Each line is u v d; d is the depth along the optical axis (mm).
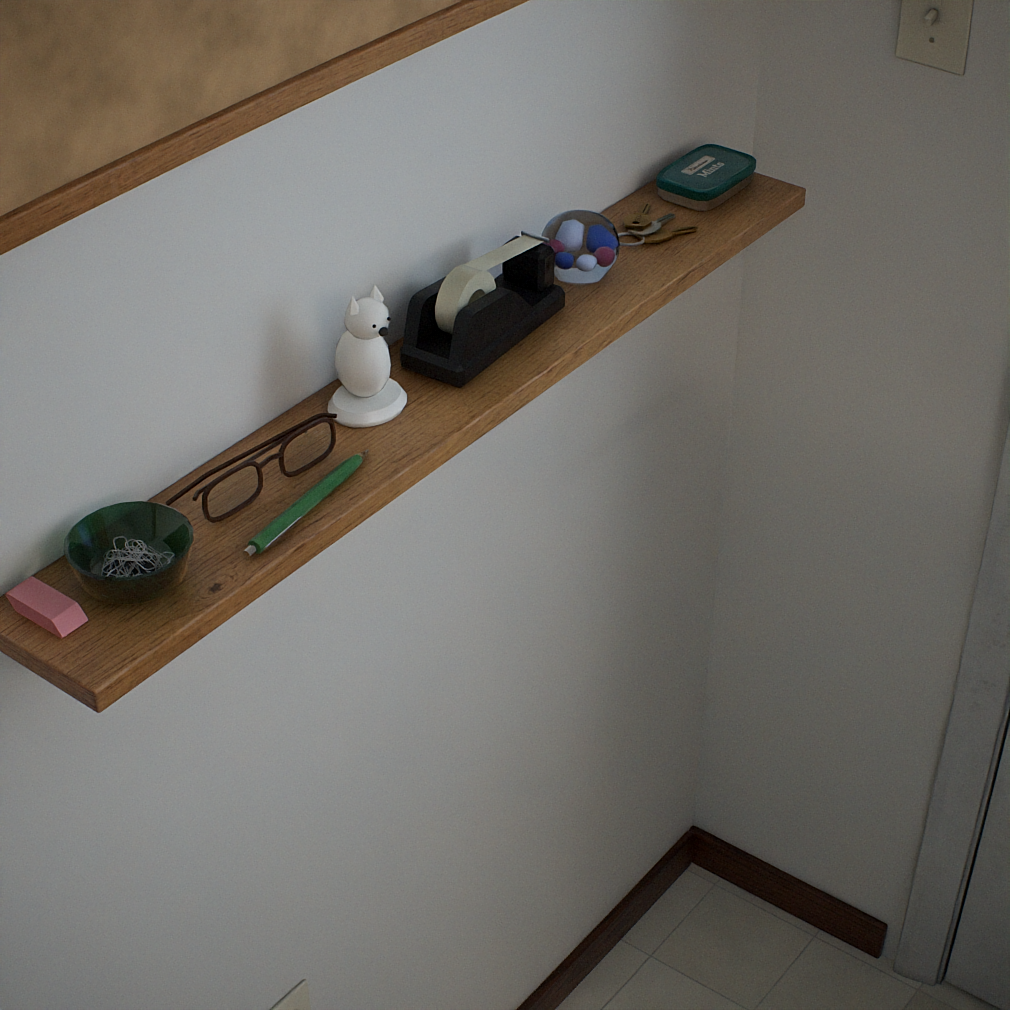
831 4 1636
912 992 2197
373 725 1598
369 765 1618
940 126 1629
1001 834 2017
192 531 1155
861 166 1705
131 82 1060
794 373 1882
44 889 1300
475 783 1801
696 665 2155
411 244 1375
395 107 1295
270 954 1600
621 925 2250
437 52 1310
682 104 1629
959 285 1702
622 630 1947
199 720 1382
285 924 1602
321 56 1190
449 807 1775
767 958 2245
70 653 1105
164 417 1220
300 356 1317
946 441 1802
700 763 2284
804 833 2226
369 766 1619
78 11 1004
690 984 2213
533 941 2073
